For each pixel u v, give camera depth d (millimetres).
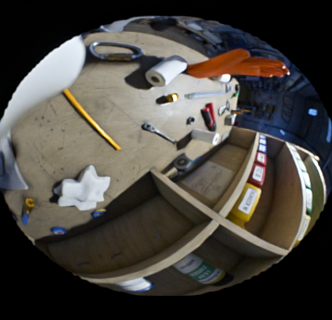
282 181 259
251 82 2551
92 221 229
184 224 278
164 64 108
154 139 248
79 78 72
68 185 113
